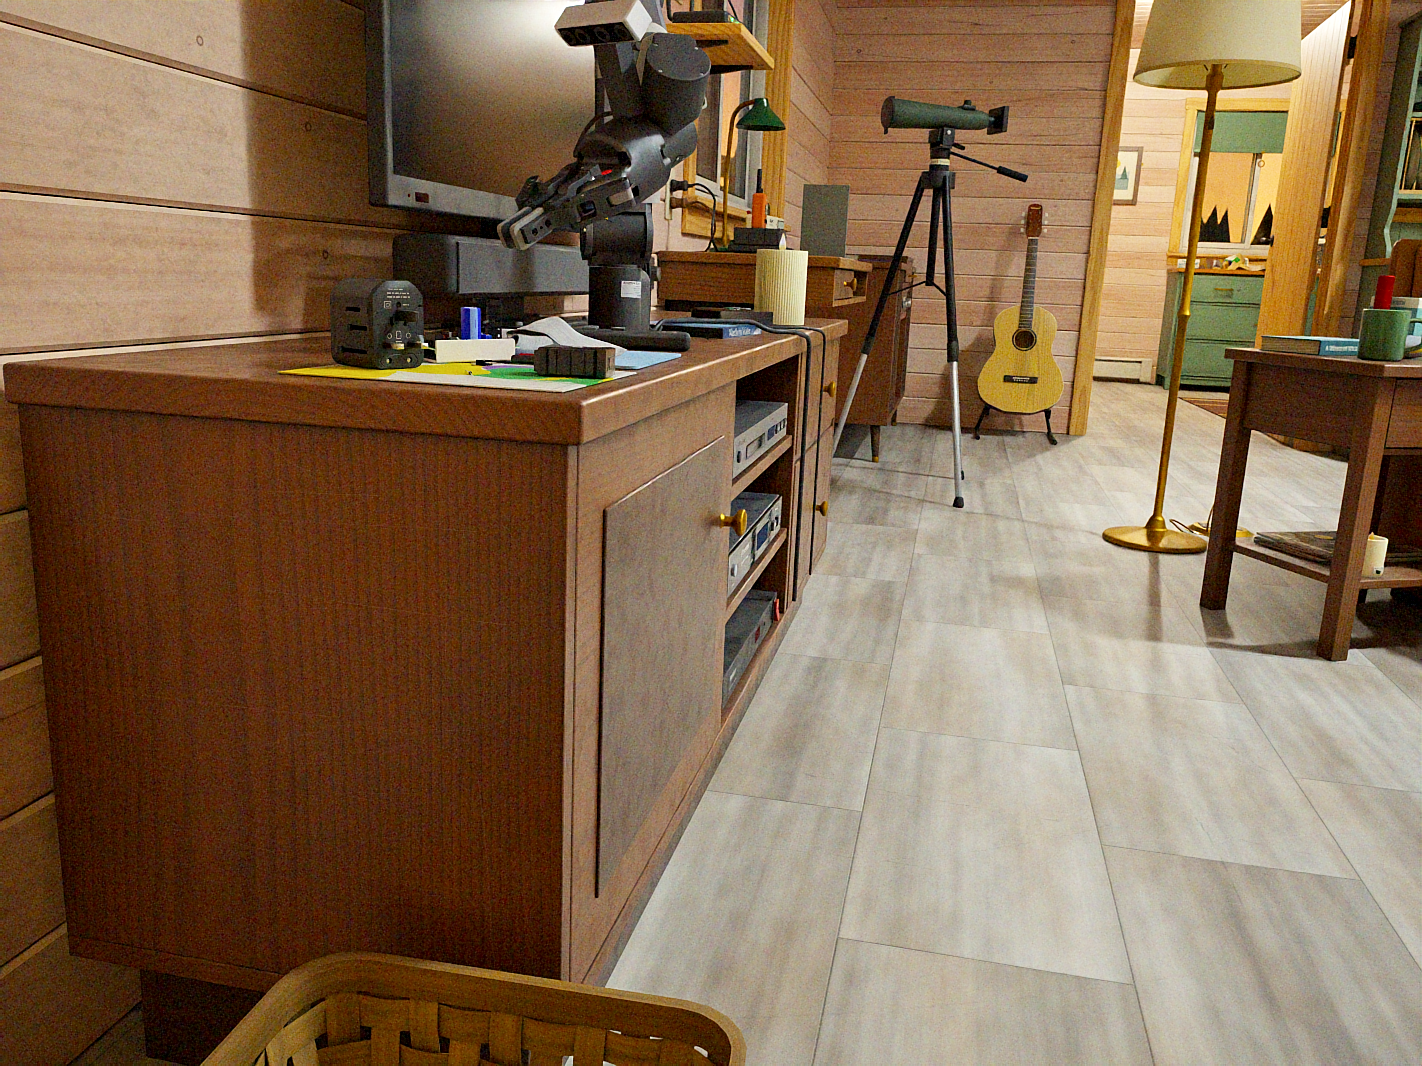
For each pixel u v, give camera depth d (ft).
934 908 4.225
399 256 3.986
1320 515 12.168
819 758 5.502
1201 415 21.630
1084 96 16.952
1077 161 17.157
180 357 3.002
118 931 3.028
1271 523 11.633
